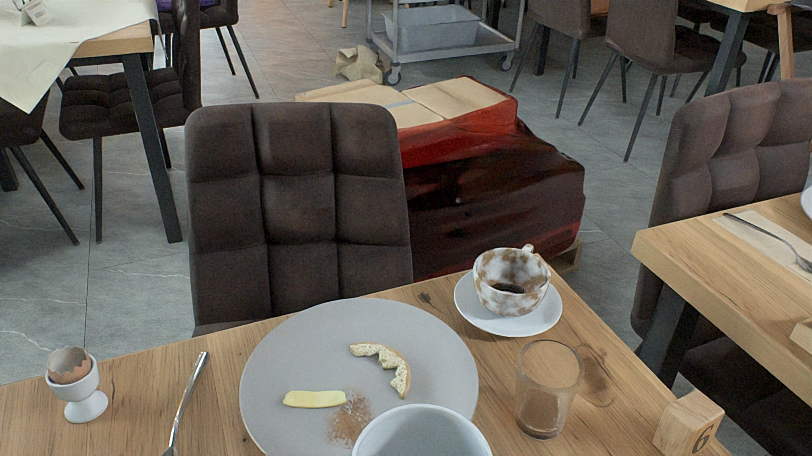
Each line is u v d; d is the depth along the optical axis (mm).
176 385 708
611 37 2796
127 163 2672
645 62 2600
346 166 1099
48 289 1976
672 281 935
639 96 3424
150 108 1908
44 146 2783
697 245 959
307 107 1043
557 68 3777
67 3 2004
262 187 1113
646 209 2447
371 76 3465
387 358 724
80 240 2198
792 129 1215
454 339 745
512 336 758
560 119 3150
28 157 2695
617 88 3518
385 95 1807
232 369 729
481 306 817
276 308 1204
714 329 1219
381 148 1070
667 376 1094
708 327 1219
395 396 690
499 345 770
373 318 787
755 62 3916
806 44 2804
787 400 1071
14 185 2451
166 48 2961
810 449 990
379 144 1066
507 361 748
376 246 1173
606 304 1968
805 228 1004
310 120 1041
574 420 678
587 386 718
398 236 1149
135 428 659
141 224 2288
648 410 692
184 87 2009
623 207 2456
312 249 1171
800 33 2857
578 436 661
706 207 1196
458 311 821
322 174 1123
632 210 2439
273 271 1174
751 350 823
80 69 3582
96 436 650
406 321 780
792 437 1009
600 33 2965
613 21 2746
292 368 720
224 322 1192
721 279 890
